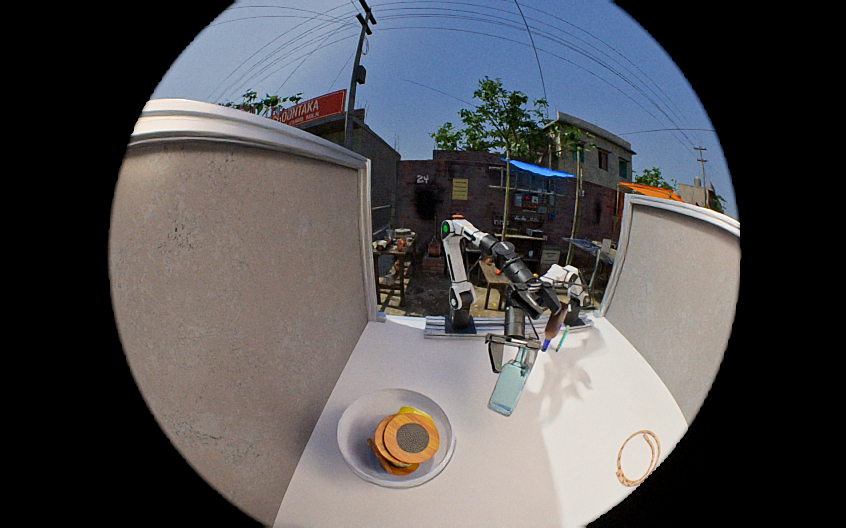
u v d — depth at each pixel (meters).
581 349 0.590
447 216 3.844
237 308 0.200
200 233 0.133
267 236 0.274
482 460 0.270
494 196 3.616
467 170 3.522
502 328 0.746
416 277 3.504
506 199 2.907
